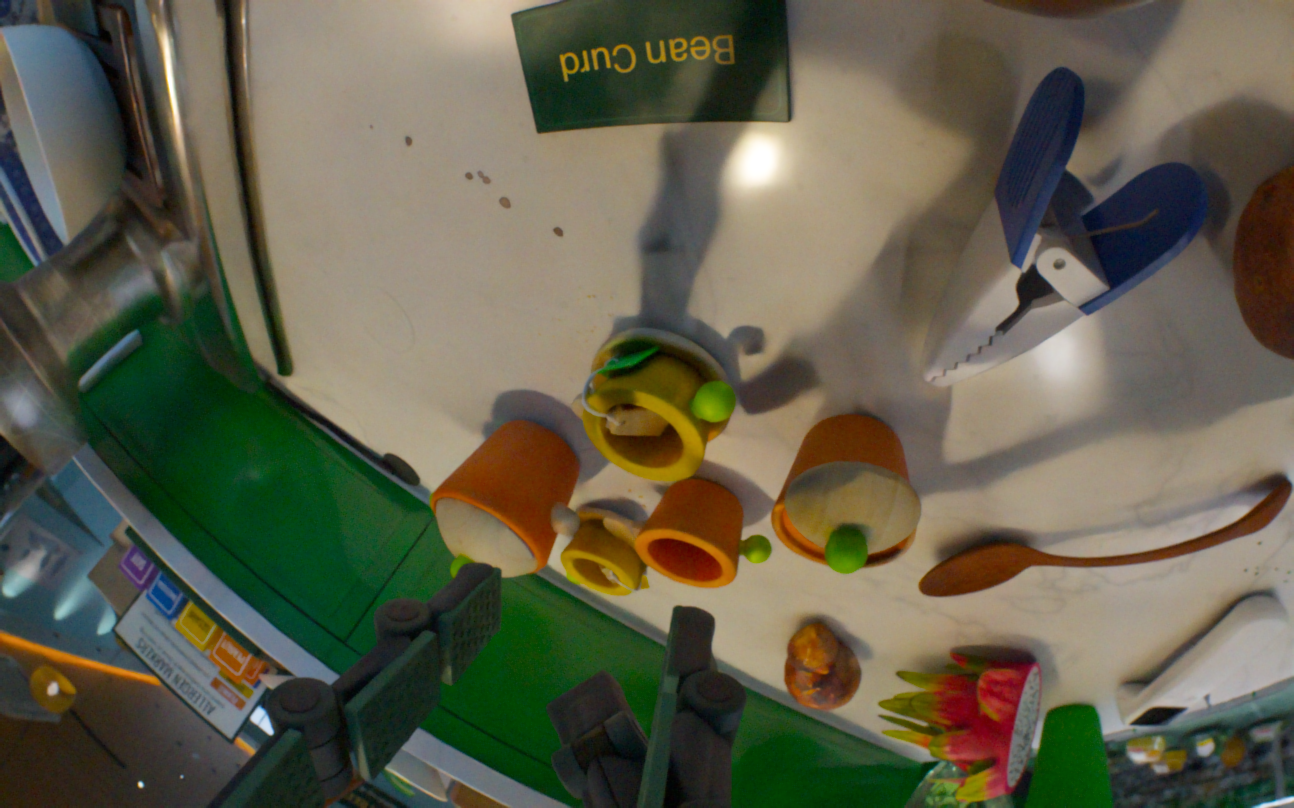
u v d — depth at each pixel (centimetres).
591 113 15.4
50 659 338.7
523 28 13.9
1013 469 17.7
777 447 22.9
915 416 18.5
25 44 11.7
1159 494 14.5
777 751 43.2
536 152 17.6
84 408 35.7
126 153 20.7
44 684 170.0
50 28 13.1
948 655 29.1
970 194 12.3
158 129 18.5
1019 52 9.0
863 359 17.9
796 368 19.6
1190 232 6.7
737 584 33.0
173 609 37.0
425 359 30.0
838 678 30.3
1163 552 13.9
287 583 37.0
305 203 24.7
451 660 12.7
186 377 42.4
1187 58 6.3
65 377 22.8
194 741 505.6
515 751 36.4
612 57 13.7
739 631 38.2
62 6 13.8
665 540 27.4
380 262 25.5
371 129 19.5
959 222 13.0
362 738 8.8
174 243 25.9
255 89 20.0
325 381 38.7
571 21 13.3
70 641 414.3
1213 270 9.0
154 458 37.1
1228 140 6.7
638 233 18.4
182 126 18.3
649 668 44.4
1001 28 8.8
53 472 22.8
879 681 35.6
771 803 39.8
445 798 34.3
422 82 17.0
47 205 19.6
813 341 18.4
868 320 16.8
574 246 20.0
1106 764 22.4
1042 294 11.6
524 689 39.7
